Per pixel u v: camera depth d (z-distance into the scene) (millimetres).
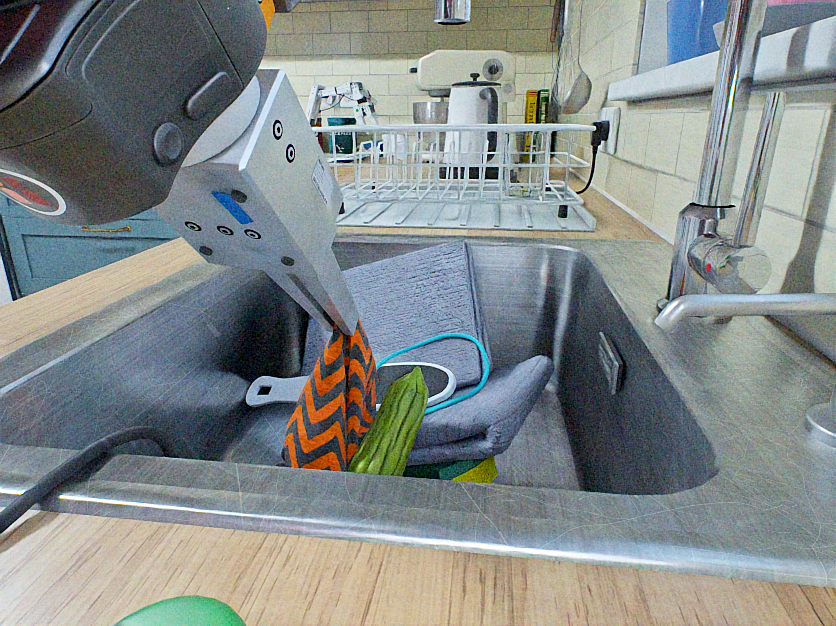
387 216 829
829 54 319
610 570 187
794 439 258
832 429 253
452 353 540
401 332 579
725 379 317
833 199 359
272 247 244
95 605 174
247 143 196
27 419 321
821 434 256
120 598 176
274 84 207
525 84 2113
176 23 145
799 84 423
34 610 172
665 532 200
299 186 234
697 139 604
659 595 177
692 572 185
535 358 540
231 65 166
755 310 244
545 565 189
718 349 358
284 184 221
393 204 943
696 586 180
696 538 196
